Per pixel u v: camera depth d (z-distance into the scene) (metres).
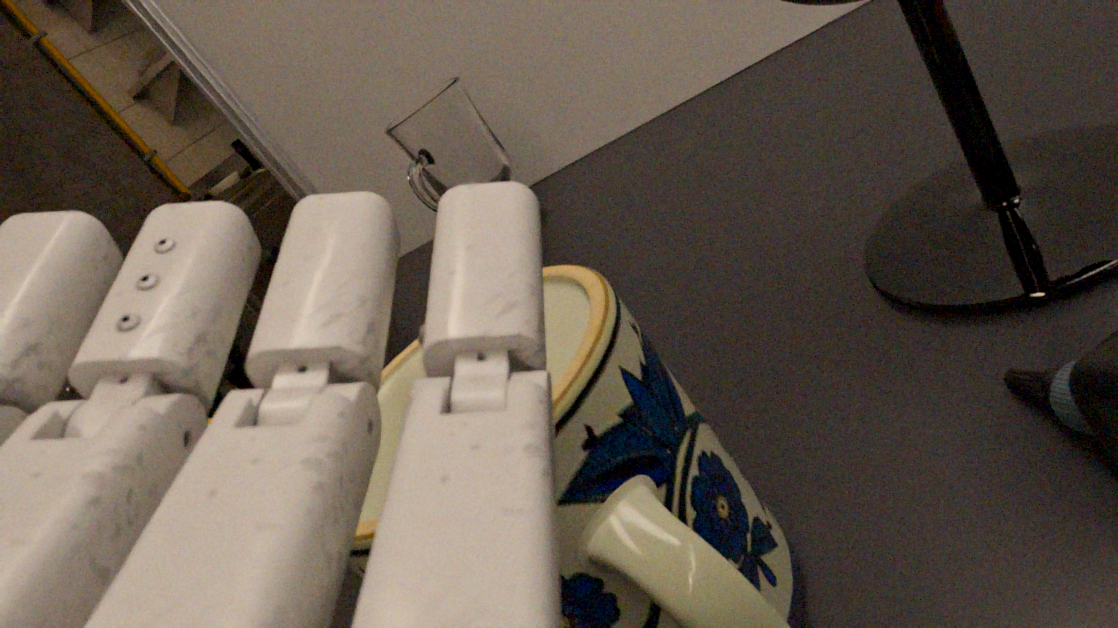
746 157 0.509
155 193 2.460
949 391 0.253
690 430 0.197
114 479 0.068
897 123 0.421
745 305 0.367
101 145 2.362
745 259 0.402
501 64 0.711
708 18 0.645
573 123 0.729
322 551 0.063
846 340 0.304
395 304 0.731
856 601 0.214
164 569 0.057
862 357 0.291
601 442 0.169
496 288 0.086
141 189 2.422
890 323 0.296
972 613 0.193
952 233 0.303
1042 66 0.379
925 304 0.285
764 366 0.322
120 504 0.068
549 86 0.713
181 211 0.099
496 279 0.087
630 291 0.453
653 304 0.423
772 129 0.520
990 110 0.375
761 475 0.273
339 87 0.764
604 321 0.180
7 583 0.057
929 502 0.225
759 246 0.404
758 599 0.160
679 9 0.646
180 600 0.054
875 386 0.275
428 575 0.055
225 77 0.787
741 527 0.203
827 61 0.560
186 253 0.093
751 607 0.158
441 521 0.059
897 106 0.437
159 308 0.087
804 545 0.239
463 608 0.052
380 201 0.100
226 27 0.753
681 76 0.679
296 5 0.722
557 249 0.585
